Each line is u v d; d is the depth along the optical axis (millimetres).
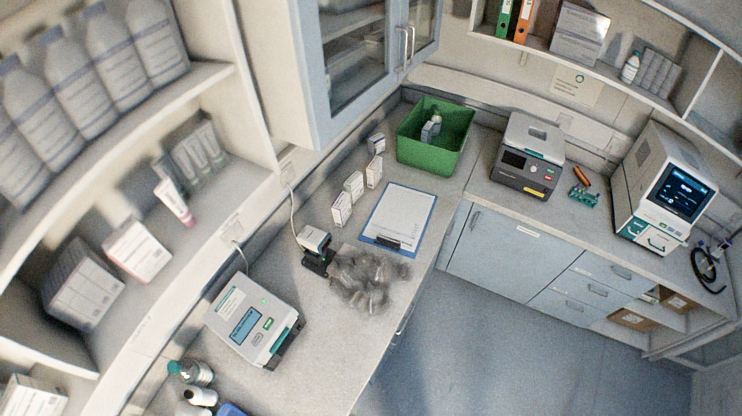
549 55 861
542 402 1340
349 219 1113
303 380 734
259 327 685
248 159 624
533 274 1398
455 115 1410
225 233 758
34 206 201
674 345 1118
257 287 759
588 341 1554
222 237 752
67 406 232
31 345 174
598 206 1166
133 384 555
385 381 1486
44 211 195
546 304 1533
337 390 721
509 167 1152
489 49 1203
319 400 699
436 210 1143
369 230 1076
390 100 1545
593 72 806
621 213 1037
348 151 1345
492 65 1258
